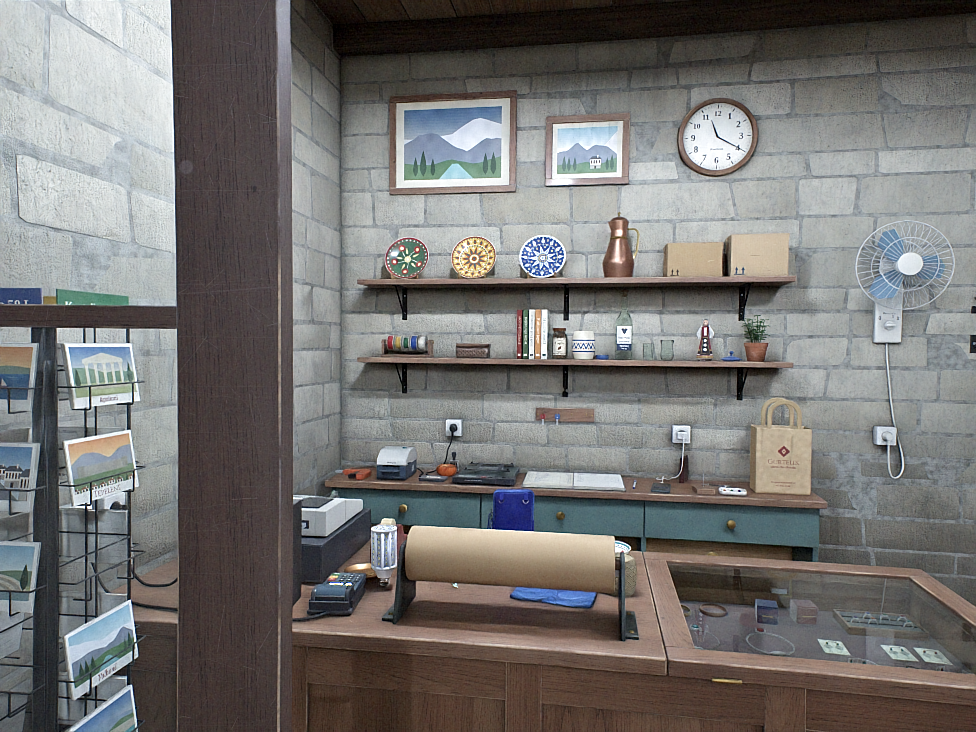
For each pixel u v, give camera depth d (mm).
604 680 1296
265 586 667
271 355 658
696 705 1272
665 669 1262
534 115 3067
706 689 1268
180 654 674
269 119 650
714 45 2940
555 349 2982
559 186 3062
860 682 1211
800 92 2894
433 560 1400
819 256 2906
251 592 668
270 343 658
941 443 2858
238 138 652
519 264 3099
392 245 3091
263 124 650
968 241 2817
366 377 3230
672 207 2989
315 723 1403
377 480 2940
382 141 3177
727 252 2872
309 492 2905
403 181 3166
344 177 3214
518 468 3088
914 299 2856
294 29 2712
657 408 3029
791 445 2741
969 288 2824
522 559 1373
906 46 2828
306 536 1684
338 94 3174
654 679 1282
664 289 3008
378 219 3194
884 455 2895
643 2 2880
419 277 3175
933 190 2831
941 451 2859
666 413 3023
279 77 652
